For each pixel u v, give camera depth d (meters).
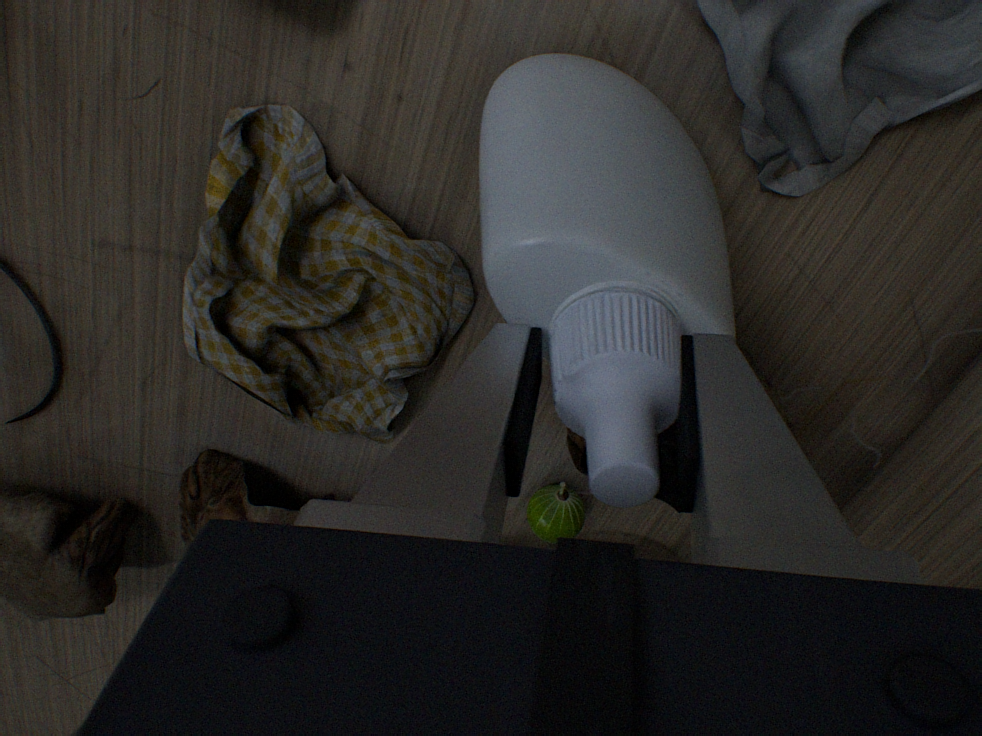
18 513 0.309
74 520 0.322
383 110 0.218
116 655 0.423
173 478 0.325
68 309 0.271
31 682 0.452
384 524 0.098
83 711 0.471
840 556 0.092
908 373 0.264
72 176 0.238
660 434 0.285
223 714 0.064
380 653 0.068
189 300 0.256
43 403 0.299
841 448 0.289
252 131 0.225
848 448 0.288
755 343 0.261
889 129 0.212
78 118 0.226
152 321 0.272
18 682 0.454
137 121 0.225
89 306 0.270
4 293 0.269
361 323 0.264
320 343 0.272
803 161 0.219
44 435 0.314
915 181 0.221
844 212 0.228
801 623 0.068
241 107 0.221
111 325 0.275
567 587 0.070
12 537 0.307
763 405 0.121
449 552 0.076
